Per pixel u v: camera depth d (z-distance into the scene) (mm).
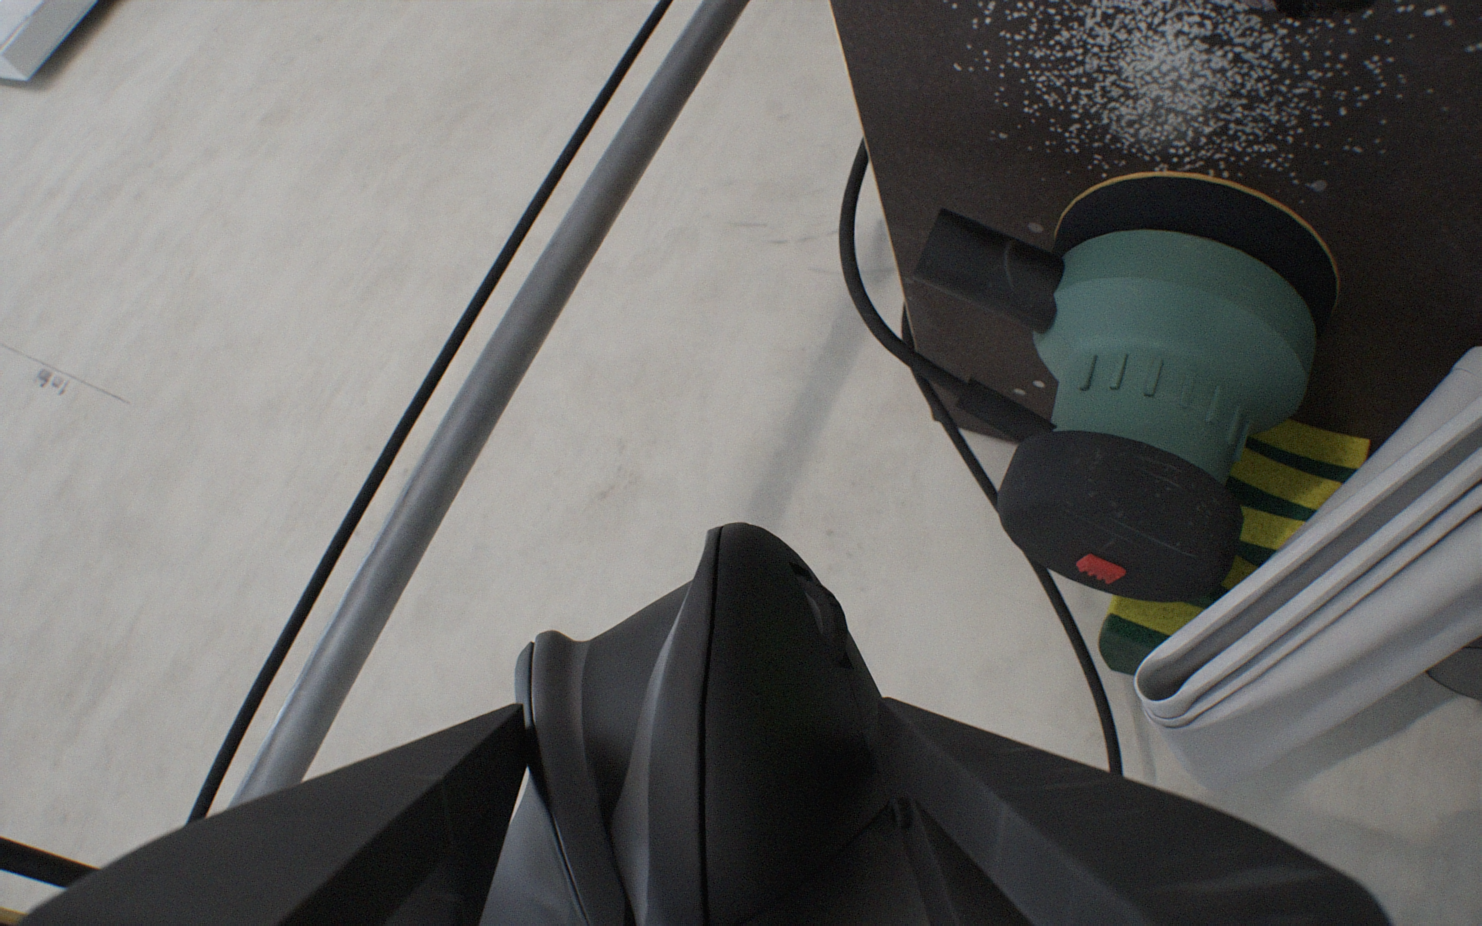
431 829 101
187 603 795
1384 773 496
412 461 790
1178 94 334
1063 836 85
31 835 736
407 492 458
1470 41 265
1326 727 395
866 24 374
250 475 838
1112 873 76
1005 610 602
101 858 707
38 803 749
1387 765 497
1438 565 329
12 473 948
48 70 1358
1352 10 253
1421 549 330
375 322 876
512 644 689
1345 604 335
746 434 711
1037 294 395
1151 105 344
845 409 697
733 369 740
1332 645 337
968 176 429
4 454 966
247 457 849
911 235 489
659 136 534
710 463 709
